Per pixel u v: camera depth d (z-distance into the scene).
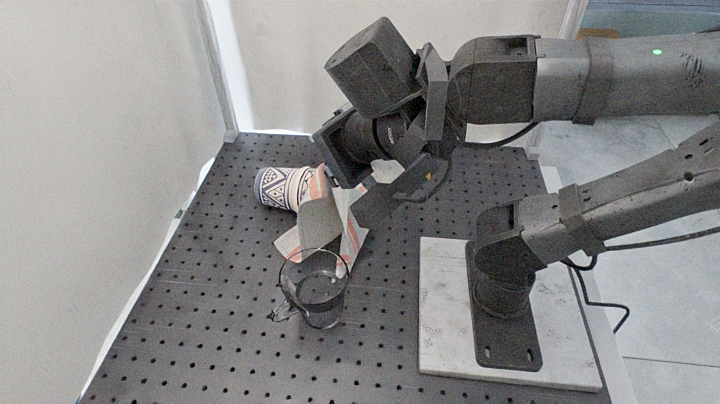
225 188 0.766
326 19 0.723
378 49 0.351
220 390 0.509
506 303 0.524
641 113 0.342
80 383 0.507
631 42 0.333
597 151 2.246
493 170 0.791
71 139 0.470
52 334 0.461
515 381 0.504
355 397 0.501
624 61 0.318
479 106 0.369
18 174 0.412
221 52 0.791
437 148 0.393
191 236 0.685
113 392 0.509
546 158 2.210
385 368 0.525
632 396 0.500
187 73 0.711
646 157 2.204
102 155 0.522
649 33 2.540
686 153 0.379
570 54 0.333
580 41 0.348
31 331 0.433
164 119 0.653
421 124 0.387
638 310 1.568
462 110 0.376
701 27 2.483
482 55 0.351
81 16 0.481
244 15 0.734
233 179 0.784
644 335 1.497
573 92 0.334
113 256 0.560
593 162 2.181
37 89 0.422
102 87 0.520
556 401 0.494
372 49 0.352
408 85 0.367
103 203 0.529
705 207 0.373
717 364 1.419
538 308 0.564
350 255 0.601
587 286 0.610
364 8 0.704
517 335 0.526
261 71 0.806
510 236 0.453
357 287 0.611
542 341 0.531
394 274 0.626
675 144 2.279
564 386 0.498
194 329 0.567
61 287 0.476
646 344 1.473
